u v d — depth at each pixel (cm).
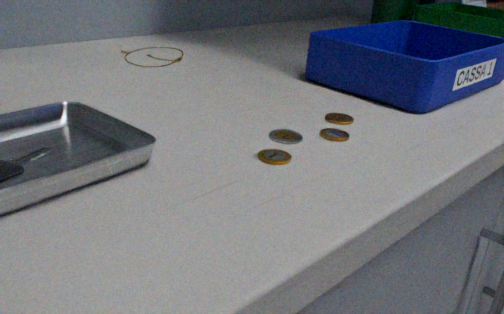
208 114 41.5
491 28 74.0
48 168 29.7
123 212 26.6
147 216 26.4
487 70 53.2
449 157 37.0
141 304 20.3
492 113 47.8
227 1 77.3
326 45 50.2
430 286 47.5
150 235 24.8
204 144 35.7
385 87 46.8
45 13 58.0
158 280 21.8
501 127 44.2
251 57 61.3
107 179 29.8
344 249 26.1
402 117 44.6
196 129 38.2
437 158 36.7
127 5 65.3
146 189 29.1
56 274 21.6
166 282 21.7
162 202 27.9
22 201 25.5
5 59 52.0
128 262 22.7
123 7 64.9
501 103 51.2
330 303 32.2
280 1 85.9
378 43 62.2
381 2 87.5
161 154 33.6
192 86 48.4
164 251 23.7
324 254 24.8
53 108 35.7
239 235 25.4
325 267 25.2
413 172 34.1
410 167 34.8
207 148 35.1
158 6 68.7
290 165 33.6
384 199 30.2
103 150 32.5
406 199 30.5
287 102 46.1
